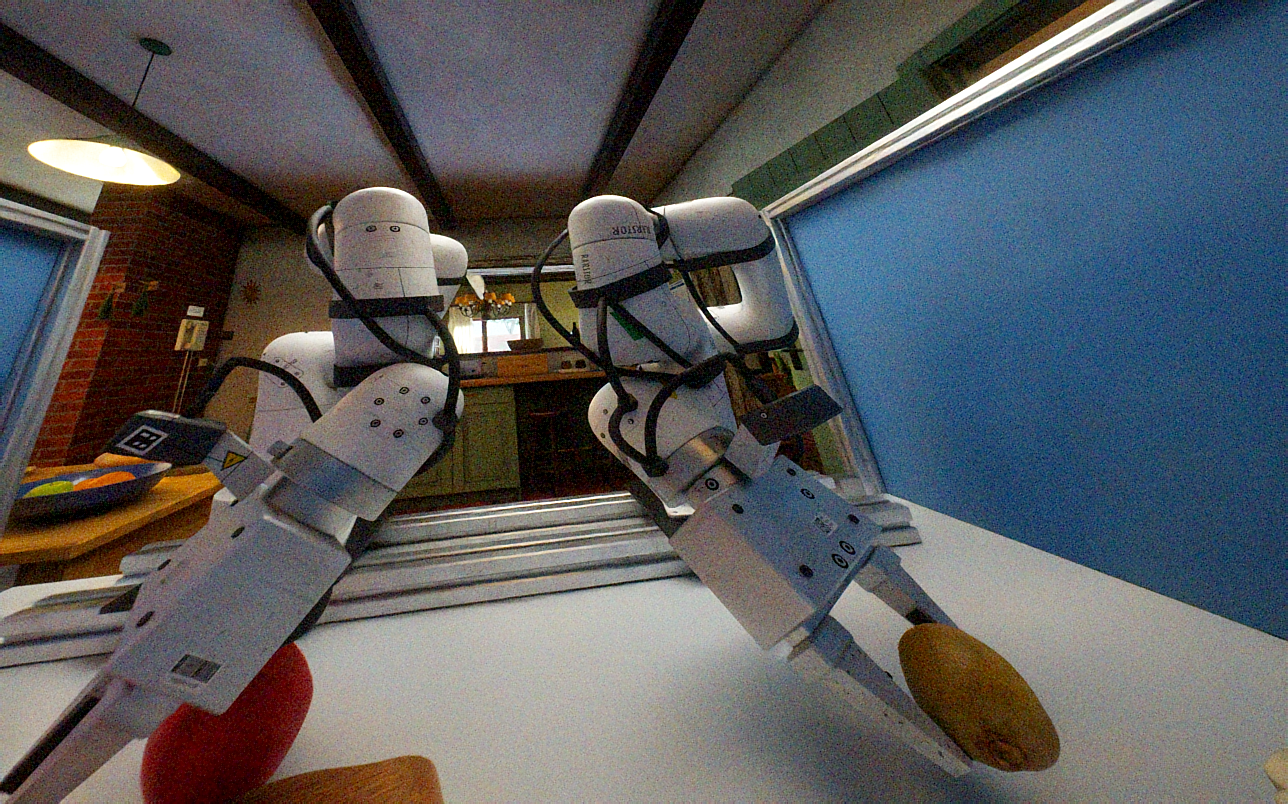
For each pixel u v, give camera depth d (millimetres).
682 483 266
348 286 311
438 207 3201
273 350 473
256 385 3113
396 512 2431
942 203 461
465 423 2639
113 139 1364
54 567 690
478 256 3695
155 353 2638
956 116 413
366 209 353
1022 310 395
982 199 422
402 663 301
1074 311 359
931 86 1204
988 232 419
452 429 266
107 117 1848
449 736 240
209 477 1070
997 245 412
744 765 212
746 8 1623
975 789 194
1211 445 293
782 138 1930
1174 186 301
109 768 234
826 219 629
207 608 175
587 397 3272
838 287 614
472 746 233
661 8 1566
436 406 272
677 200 3156
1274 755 139
